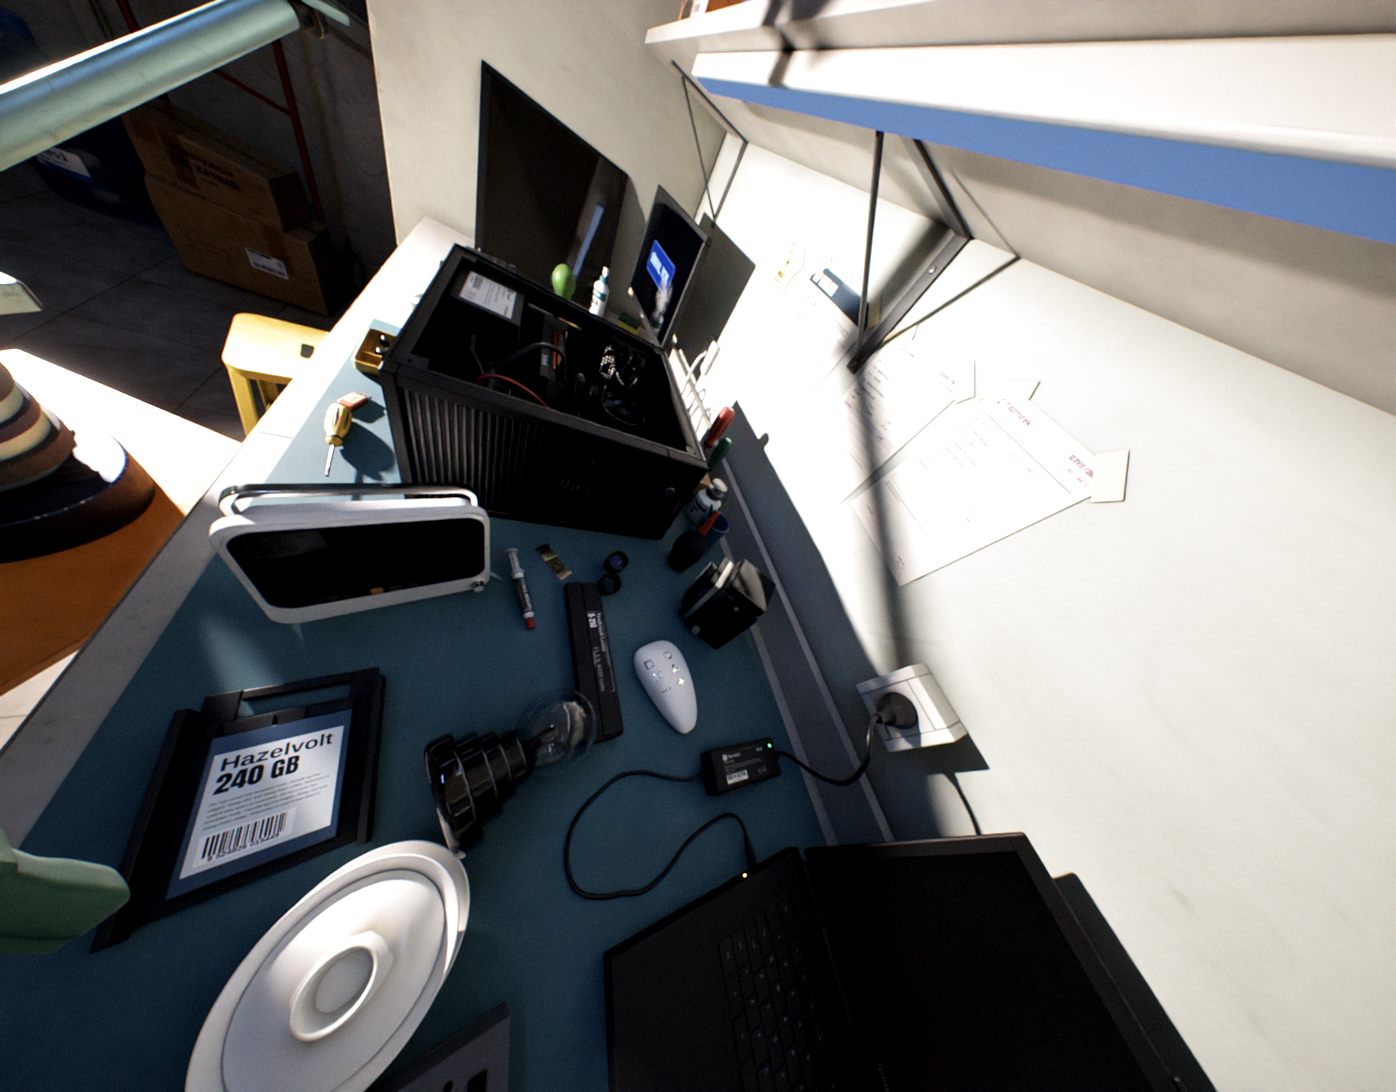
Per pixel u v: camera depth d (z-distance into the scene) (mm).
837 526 504
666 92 828
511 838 283
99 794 204
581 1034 243
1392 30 96
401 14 666
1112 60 142
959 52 195
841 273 539
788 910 338
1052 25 156
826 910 344
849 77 264
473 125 795
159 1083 168
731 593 440
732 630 472
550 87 779
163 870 198
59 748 207
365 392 465
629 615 474
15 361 363
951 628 368
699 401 892
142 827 195
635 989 254
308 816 230
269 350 826
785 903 340
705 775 381
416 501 315
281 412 393
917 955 293
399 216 880
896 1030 288
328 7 347
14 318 952
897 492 430
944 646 372
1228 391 238
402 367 294
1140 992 247
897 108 233
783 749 475
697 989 271
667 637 485
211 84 1258
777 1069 268
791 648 531
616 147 880
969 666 351
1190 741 239
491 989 235
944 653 372
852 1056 298
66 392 369
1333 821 197
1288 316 189
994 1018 256
